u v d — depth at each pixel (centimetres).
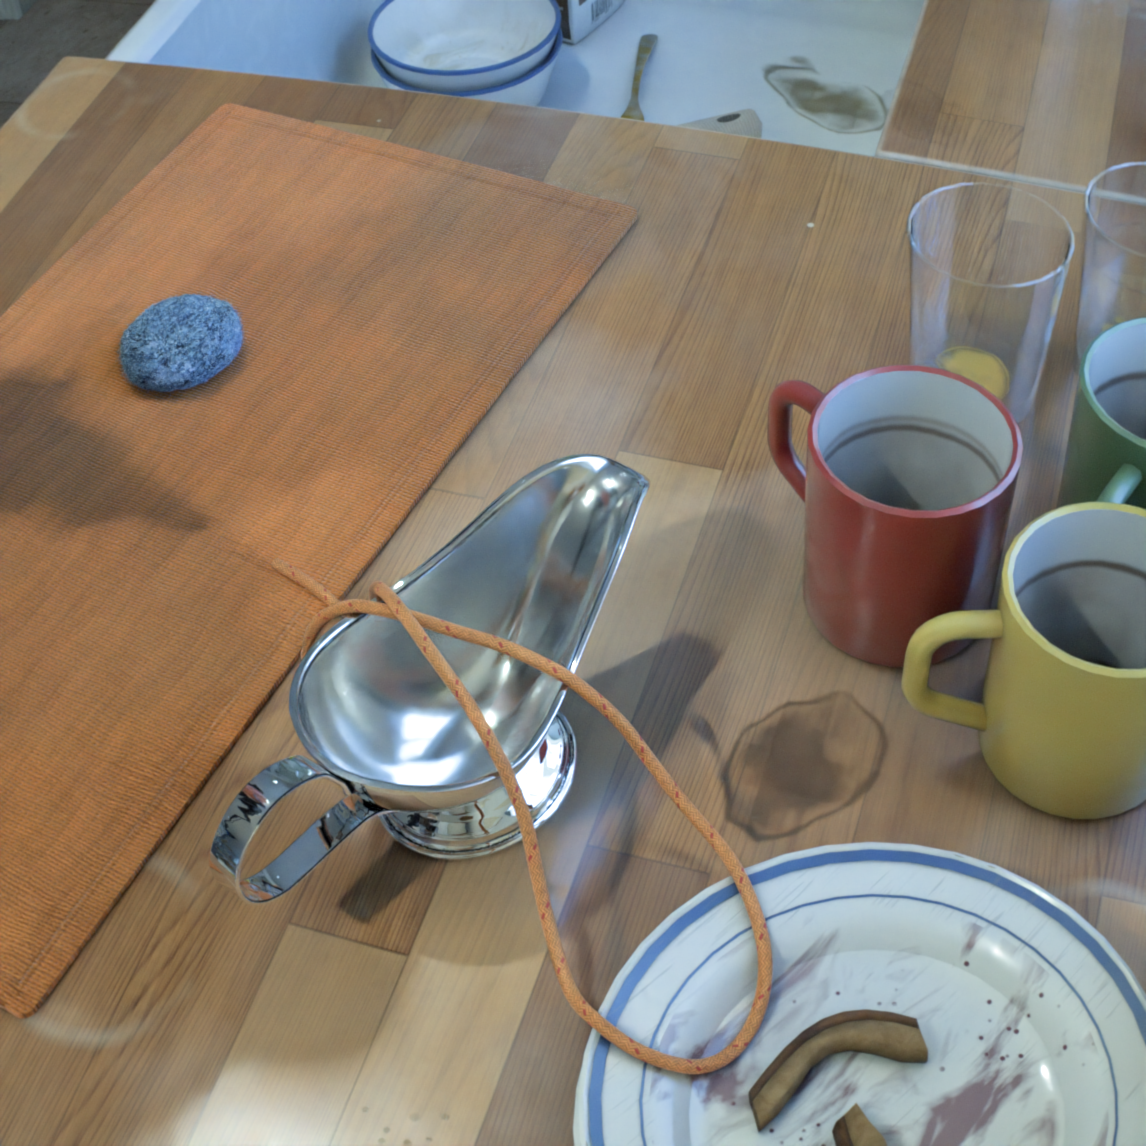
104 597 78.9
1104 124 98.5
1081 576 69.7
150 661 76.4
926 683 67.7
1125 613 70.5
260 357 88.5
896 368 72.3
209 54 124.9
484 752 70.6
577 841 70.0
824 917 63.3
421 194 96.3
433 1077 63.8
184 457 84.3
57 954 67.3
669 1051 60.4
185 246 94.7
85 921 68.2
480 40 148.7
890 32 152.0
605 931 67.4
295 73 138.8
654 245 93.0
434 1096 63.3
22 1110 63.4
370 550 79.8
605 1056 59.9
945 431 74.0
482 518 69.5
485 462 83.5
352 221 95.1
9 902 68.9
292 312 90.5
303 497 82.1
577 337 88.7
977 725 69.7
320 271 92.5
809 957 63.3
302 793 72.1
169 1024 65.6
